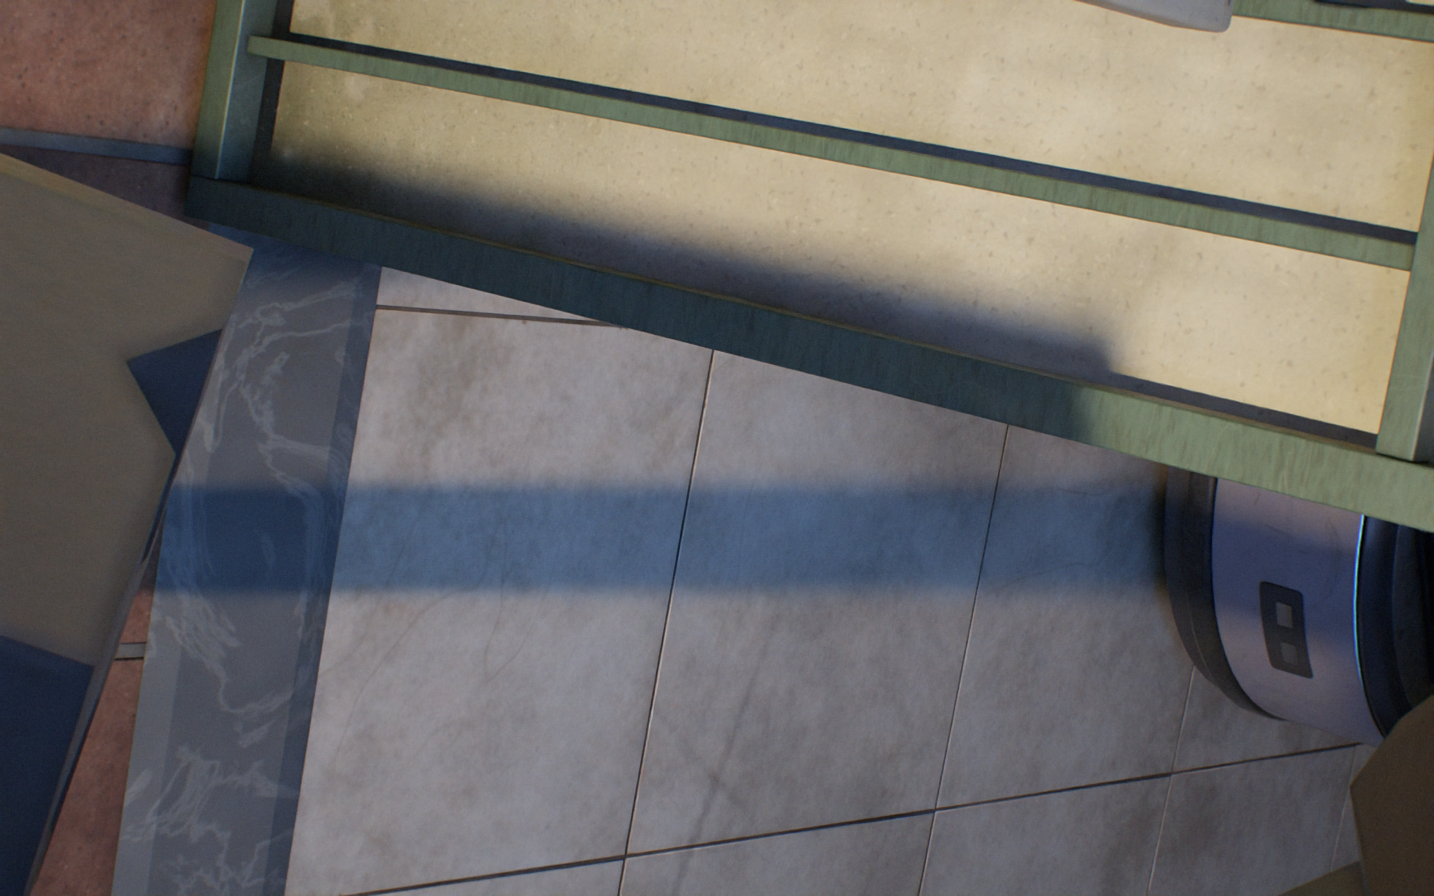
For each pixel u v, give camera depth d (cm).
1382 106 112.7
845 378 124.9
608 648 195.8
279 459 167.5
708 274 136.4
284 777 173.6
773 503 206.8
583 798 197.2
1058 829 249.4
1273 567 237.5
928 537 223.4
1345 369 113.6
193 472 162.7
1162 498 250.9
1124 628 250.7
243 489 165.8
